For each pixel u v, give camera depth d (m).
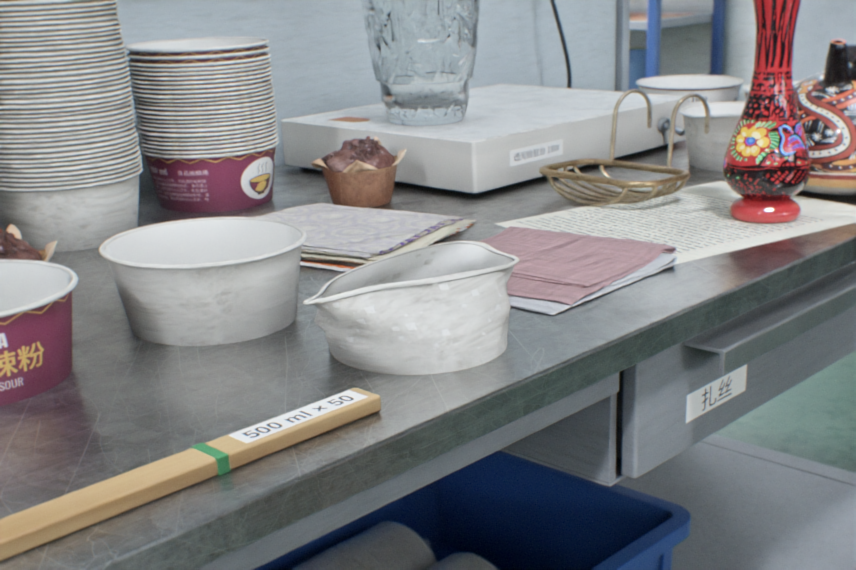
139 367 0.759
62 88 0.999
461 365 0.734
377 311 0.715
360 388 0.710
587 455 0.893
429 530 1.548
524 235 1.028
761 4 1.007
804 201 1.151
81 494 0.561
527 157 1.258
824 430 2.301
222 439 0.617
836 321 1.081
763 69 1.027
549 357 0.751
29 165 1.017
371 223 1.076
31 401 0.707
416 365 0.727
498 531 1.474
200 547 0.556
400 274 0.810
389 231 1.044
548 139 1.278
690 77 1.664
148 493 0.570
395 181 1.288
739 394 0.973
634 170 1.331
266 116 1.189
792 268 0.943
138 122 1.189
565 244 0.992
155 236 0.875
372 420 0.662
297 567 1.342
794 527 1.582
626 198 1.166
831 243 0.996
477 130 1.262
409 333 0.721
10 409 0.696
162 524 0.551
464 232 1.077
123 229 1.085
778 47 1.016
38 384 0.715
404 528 1.405
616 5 1.897
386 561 1.353
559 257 0.954
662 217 1.106
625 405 0.865
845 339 1.106
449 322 0.734
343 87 1.515
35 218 1.044
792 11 1.004
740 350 0.880
